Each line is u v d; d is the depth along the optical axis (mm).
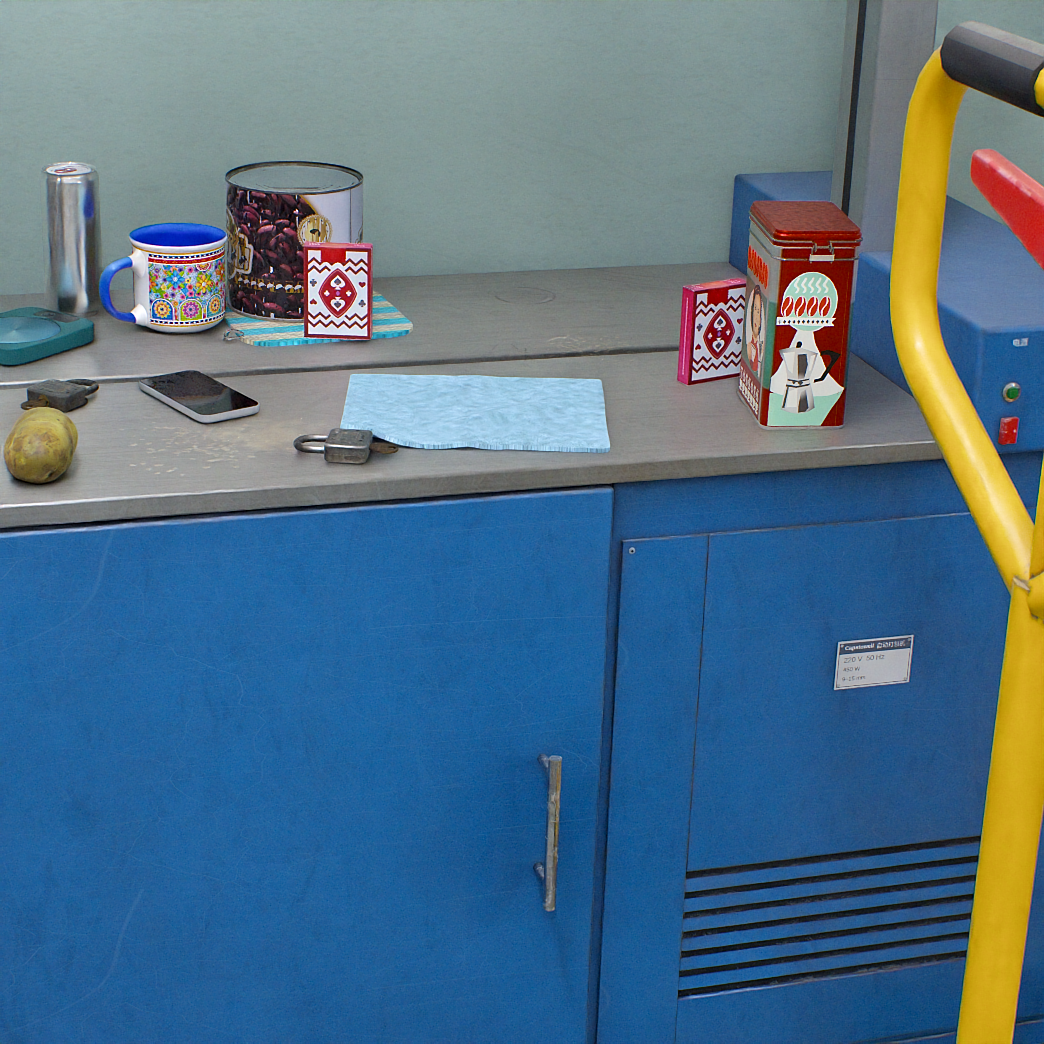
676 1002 2128
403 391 2022
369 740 1912
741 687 2016
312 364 2103
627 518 1926
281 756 1894
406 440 1894
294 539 1824
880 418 2008
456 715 1927
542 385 2052
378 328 2203
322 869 1946
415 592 1872
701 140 2478
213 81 2303
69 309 2204
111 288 2353
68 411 1956
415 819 1954
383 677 1894
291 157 2355
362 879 1962
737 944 2128
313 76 2330
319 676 1876
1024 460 2017
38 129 2272
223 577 1819
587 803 1998
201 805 1890
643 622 1963
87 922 1901
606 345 2188
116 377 2053
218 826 1902
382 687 1897
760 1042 2174
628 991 2107
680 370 2083
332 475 1829
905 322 1403
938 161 1371
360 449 1847
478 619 1899
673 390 2064
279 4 2293
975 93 2550
